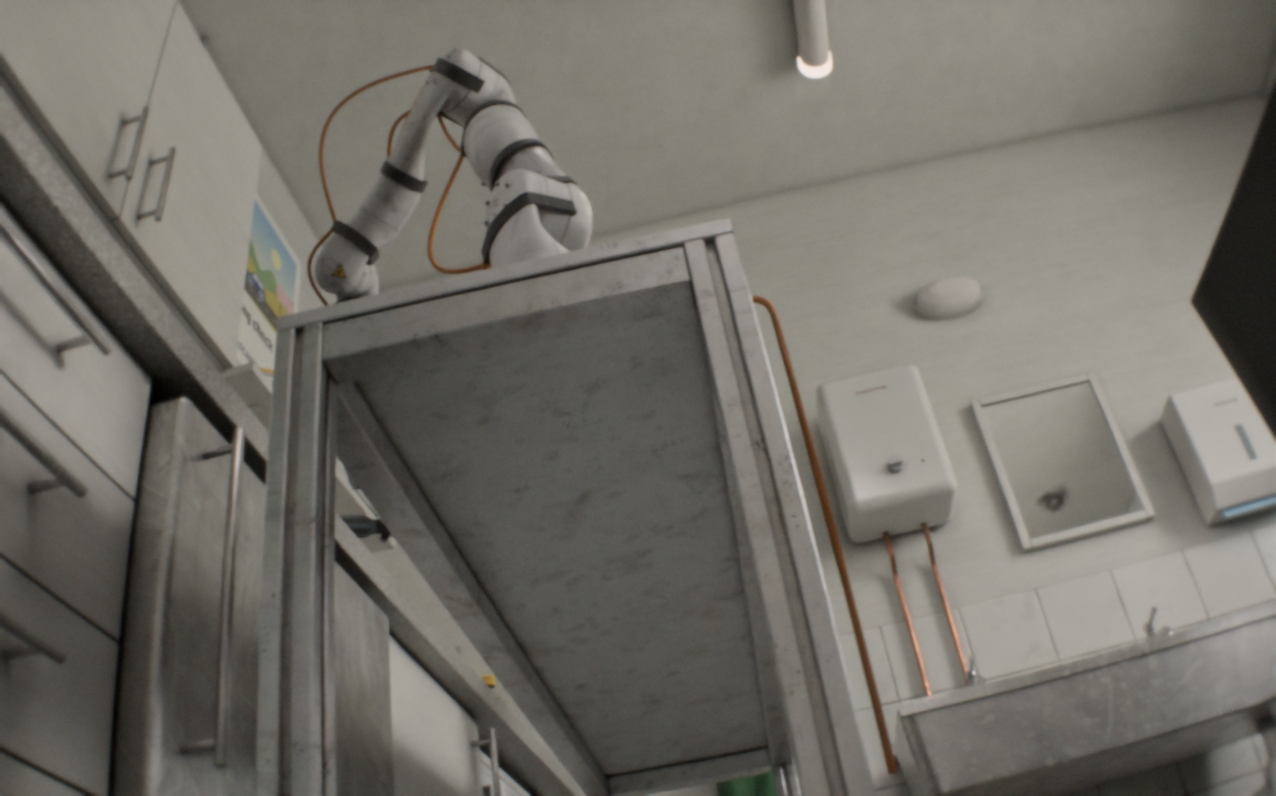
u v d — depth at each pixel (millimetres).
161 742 842
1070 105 3343
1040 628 2559
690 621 1415
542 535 1184
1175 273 3041
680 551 1254
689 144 3311
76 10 1539
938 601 2657
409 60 2929
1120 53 3182
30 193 845
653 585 1316
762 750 1898
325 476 807
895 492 2628
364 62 2911
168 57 1858
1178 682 1999
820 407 2827
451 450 1033
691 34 2982
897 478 2647
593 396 993
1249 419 2592
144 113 1641
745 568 1226
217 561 1024
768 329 3230
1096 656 2057
